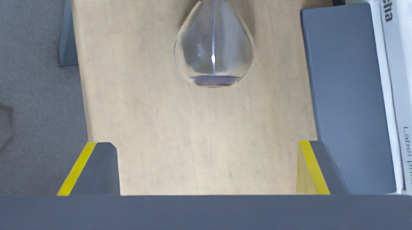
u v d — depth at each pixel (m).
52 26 1.247
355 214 0.126
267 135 0.427
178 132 0.413
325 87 0.378
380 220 0.124
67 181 0.168
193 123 0.416
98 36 0.405
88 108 0.403
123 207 0.130
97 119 0.402
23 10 1.236
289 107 0.432
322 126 0.376
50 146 1.232
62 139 1.238
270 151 0.427
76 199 0.134
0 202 0.133
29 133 1.225
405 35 0.358
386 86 0.387
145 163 0.407
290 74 0.433
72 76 1.249
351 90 0.381
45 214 0.129
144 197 0.134
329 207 0.129
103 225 0.125
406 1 0.358
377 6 0.389
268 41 0.431
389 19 0.369
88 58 0.403
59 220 0.127
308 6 0.439
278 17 0.434
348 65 0.382
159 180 0.409
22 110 1.224
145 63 0.411
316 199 0.132
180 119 0.414
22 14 1.235
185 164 0.413
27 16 1.237
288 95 0.432
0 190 1.206
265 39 0.431
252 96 0.426
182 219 0.126
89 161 0.182
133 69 0.409
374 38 0.387
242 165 0.422
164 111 0.412
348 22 0.384
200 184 0.414
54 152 1.233
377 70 0.386
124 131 0.405
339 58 0.381
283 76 0.432
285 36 0.434
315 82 0.377
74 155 1.241
